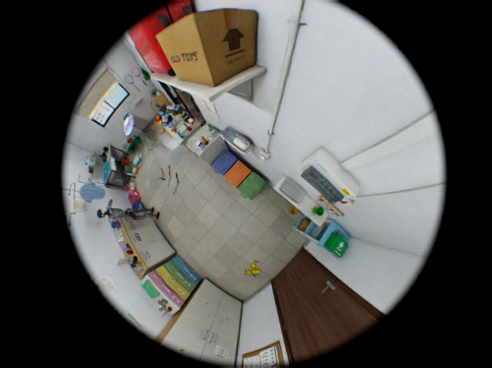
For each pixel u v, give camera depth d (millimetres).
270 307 842
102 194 787
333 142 345
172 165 1987
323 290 587
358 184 361
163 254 1190
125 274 480
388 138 144
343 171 376
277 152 760
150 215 1458
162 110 918
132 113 1580
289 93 312
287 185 985
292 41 132
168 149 2089
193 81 233
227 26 93
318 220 898
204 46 110
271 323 560
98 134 870
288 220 1737
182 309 586
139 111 1749
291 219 1741
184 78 233
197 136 1242
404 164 131
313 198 930
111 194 1152
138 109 1682
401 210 191
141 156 2012
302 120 380
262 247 1622
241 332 547
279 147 686
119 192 1433
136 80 1082
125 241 776
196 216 1743
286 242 1638
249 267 1519
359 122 204
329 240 826
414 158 92
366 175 303
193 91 227
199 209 1776
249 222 1734
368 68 80
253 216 1760
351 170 362
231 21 84
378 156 202
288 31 115
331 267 797
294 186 983
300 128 425
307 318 414
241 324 713
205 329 413
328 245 785
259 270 1470
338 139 316
